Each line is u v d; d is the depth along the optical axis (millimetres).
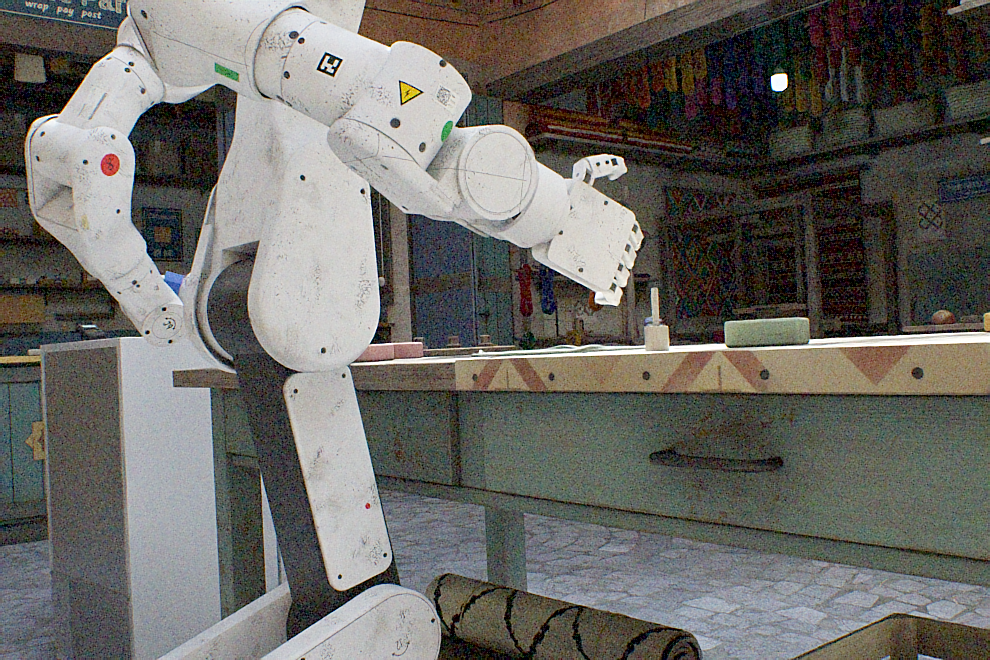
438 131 718
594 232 841
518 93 5713
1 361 4112
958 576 703
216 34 733
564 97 6183
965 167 6045
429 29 5759
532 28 5617
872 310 6589
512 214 761
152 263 1347
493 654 1784
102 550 2226
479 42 6007
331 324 1049
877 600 2697
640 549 3521
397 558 3569
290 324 1014
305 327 1027
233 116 4762
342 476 1112
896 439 728
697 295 6936
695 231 6863
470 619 1777
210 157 6841
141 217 6776
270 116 1080
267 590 2389
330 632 1046
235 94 4735
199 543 2255
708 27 4631
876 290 6561
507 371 1024
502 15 5830
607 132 6072
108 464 2192
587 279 843
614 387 898
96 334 4429
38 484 4226
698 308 6937
